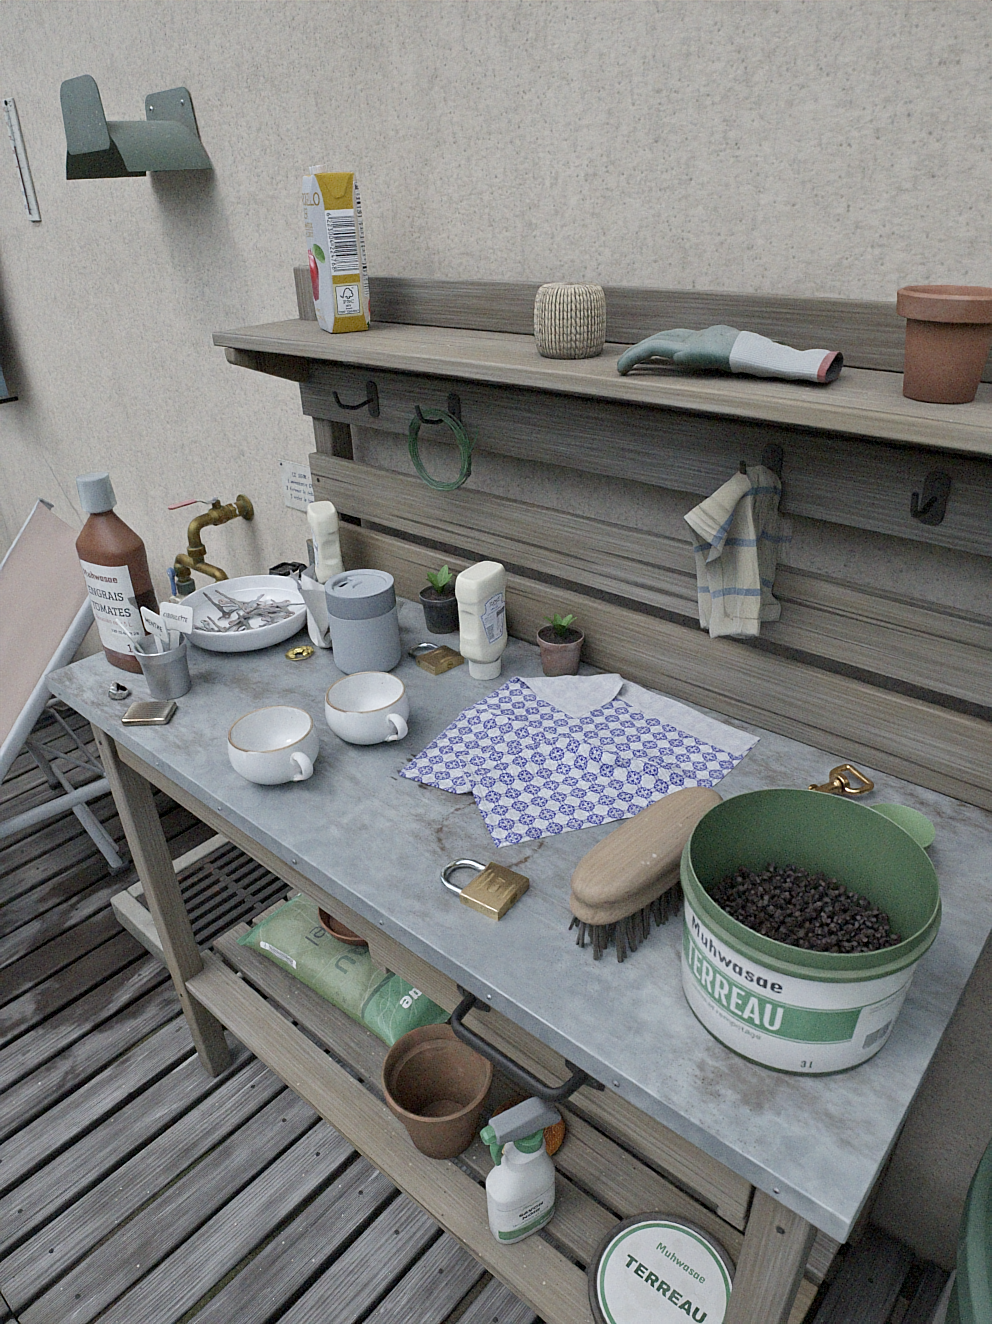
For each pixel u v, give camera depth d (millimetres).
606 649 1109
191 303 1569
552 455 1044
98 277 1755
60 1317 1215
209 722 1052
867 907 688
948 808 858
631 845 707
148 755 1011
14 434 2393
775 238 853
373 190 1176
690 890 612
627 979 689
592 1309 980
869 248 799
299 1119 1495
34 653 1846
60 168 1693
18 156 1772
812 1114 580
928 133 730
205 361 1611
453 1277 1259
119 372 1849
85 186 1656
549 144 975
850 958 537
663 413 921
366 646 1102
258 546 1741
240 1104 1524
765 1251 638
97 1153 1443
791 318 836
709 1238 1044
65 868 2097
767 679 965
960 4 676
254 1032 1353
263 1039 1341
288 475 1569
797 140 802
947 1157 1165
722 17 800
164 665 1074
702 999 631
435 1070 1213
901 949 544
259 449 1605
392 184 1149
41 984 1772
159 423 1817
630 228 951
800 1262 625
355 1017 1329
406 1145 1181
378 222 1193
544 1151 1012
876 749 907
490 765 942
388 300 1184
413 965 835
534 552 1126
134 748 1034
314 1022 1367
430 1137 1114
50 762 2493
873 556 916
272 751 892
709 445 900
